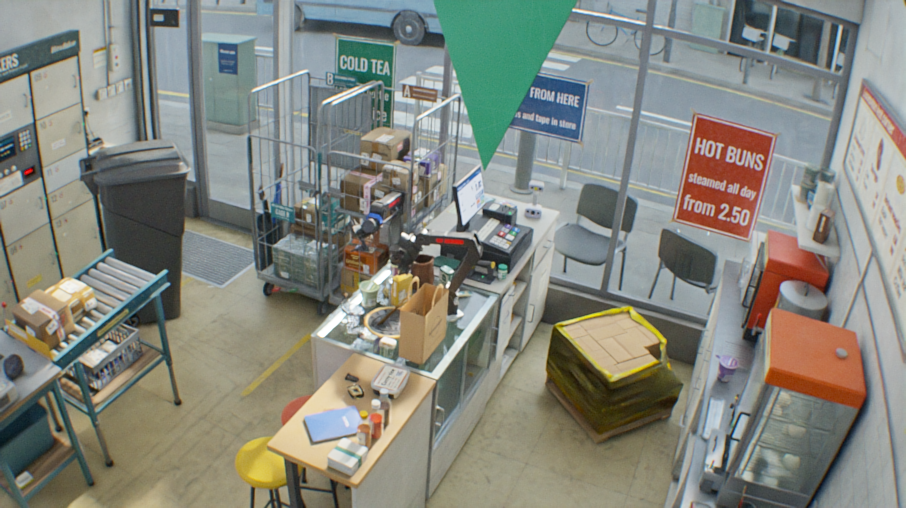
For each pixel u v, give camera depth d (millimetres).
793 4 3325
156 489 3306
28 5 4062
